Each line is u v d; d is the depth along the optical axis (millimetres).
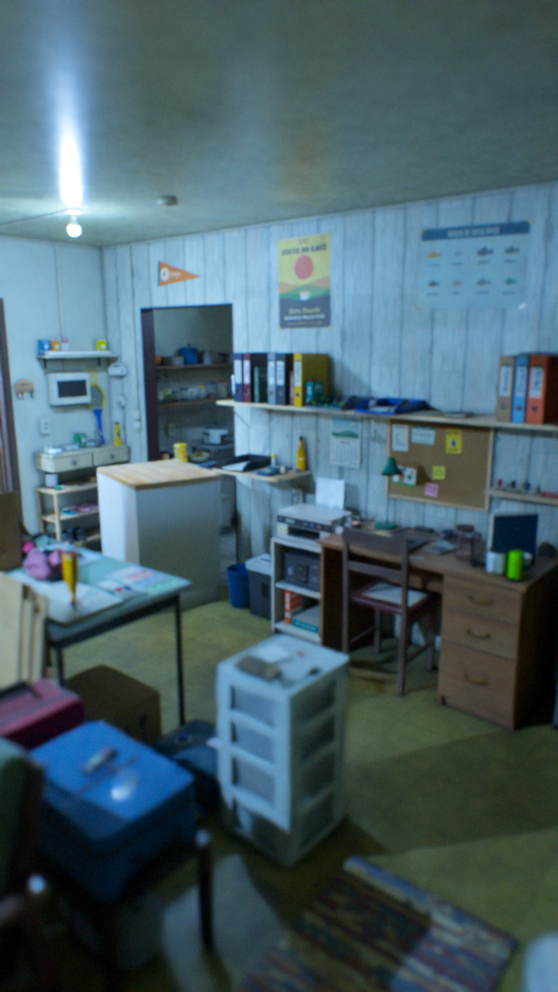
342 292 4103
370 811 2710
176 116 2302
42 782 1712
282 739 2314
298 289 4304
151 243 5087
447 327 3717
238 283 4614
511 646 3168
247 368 4308
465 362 3686
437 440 3859
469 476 3774
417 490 3998
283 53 1800
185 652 4099
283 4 1538
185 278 4921
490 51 1791
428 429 3883
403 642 3519
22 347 5062
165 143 2616
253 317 4582
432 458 3899
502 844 2531
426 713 3421
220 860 2457
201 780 2713
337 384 4243
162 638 4293
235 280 4626
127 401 5597
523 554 3106
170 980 1996
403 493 4062
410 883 2345
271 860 2456
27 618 2547
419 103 2183
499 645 3206
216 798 2699
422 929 2162
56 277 5197
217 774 2693
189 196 3575
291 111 2255
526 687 3331
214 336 6574
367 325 4033
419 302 3794
